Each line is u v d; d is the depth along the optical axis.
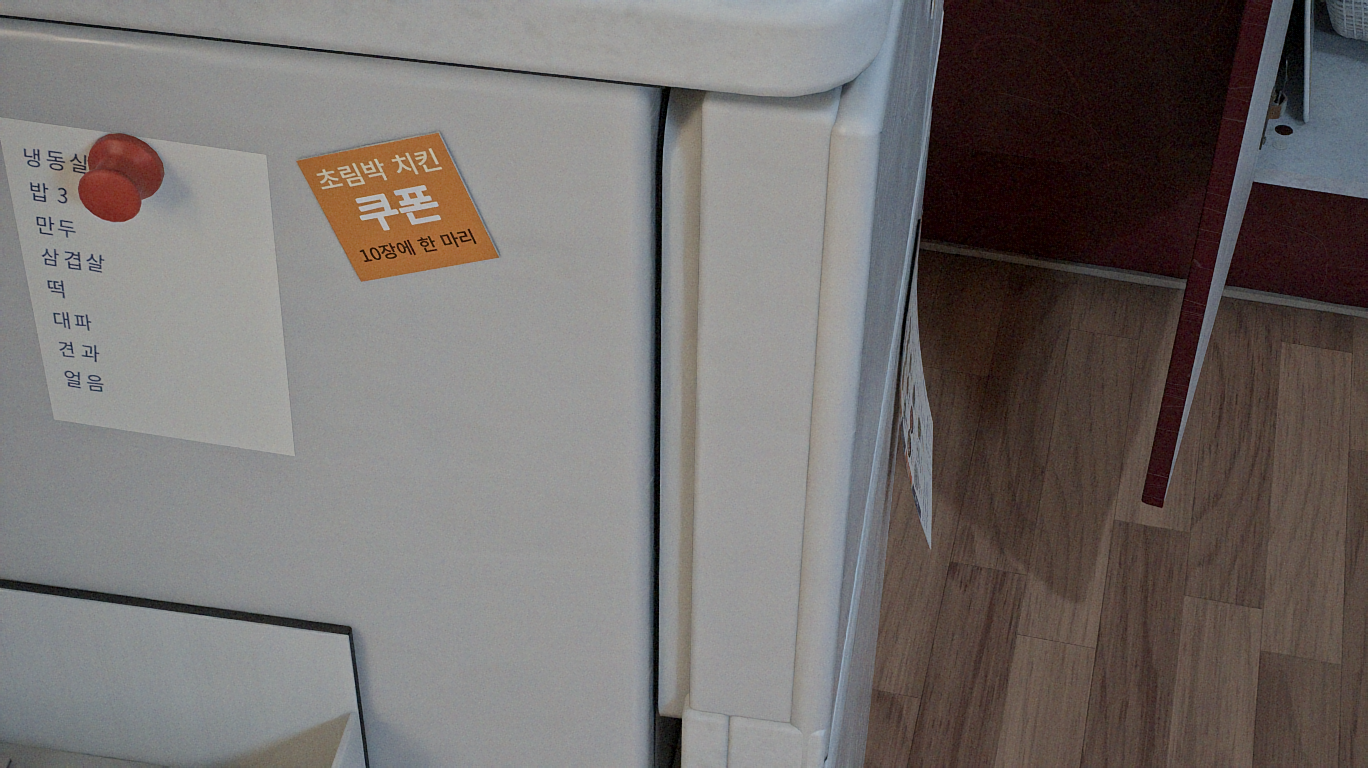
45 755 0.851
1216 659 1.945
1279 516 2.072
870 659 1.375
